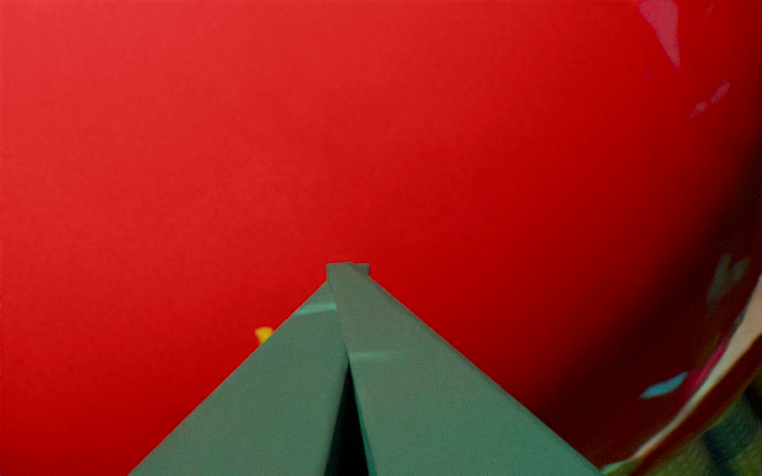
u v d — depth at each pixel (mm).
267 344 119
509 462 105
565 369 144
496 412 110
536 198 136
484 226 136
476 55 132
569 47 134
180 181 133
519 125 134
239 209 134
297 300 136
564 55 134
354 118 132
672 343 148
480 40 132
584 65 134
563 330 142
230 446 109
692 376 152
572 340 143
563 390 145
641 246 141
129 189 134
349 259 135
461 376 114
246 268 135
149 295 137
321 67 131
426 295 137
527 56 133
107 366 141
